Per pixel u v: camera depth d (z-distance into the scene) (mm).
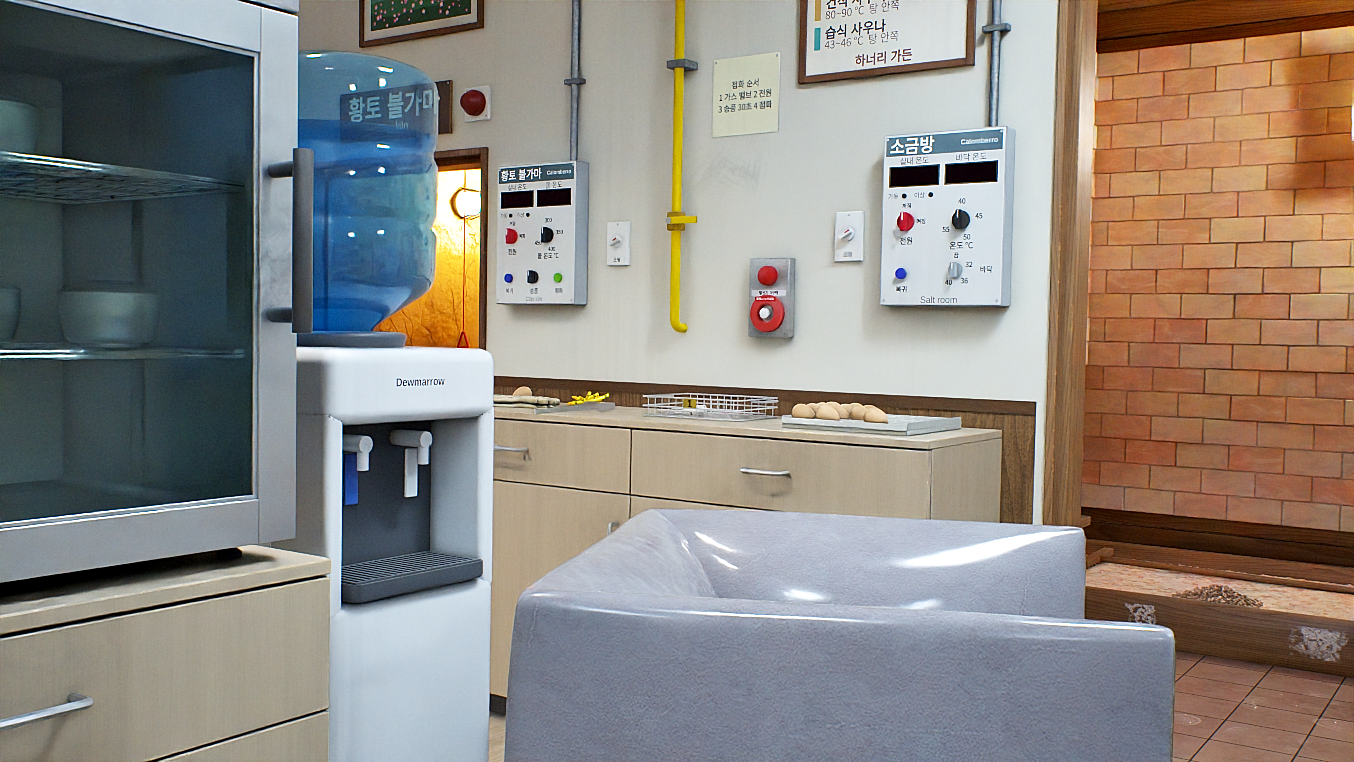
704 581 1784
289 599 1411
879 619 1298
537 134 3641
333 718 1611
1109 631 1259
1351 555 4793
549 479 3103
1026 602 1847
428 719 1746
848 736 1295
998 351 2871
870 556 1869
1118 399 5230
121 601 1243
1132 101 5171
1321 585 4586
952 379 2936
